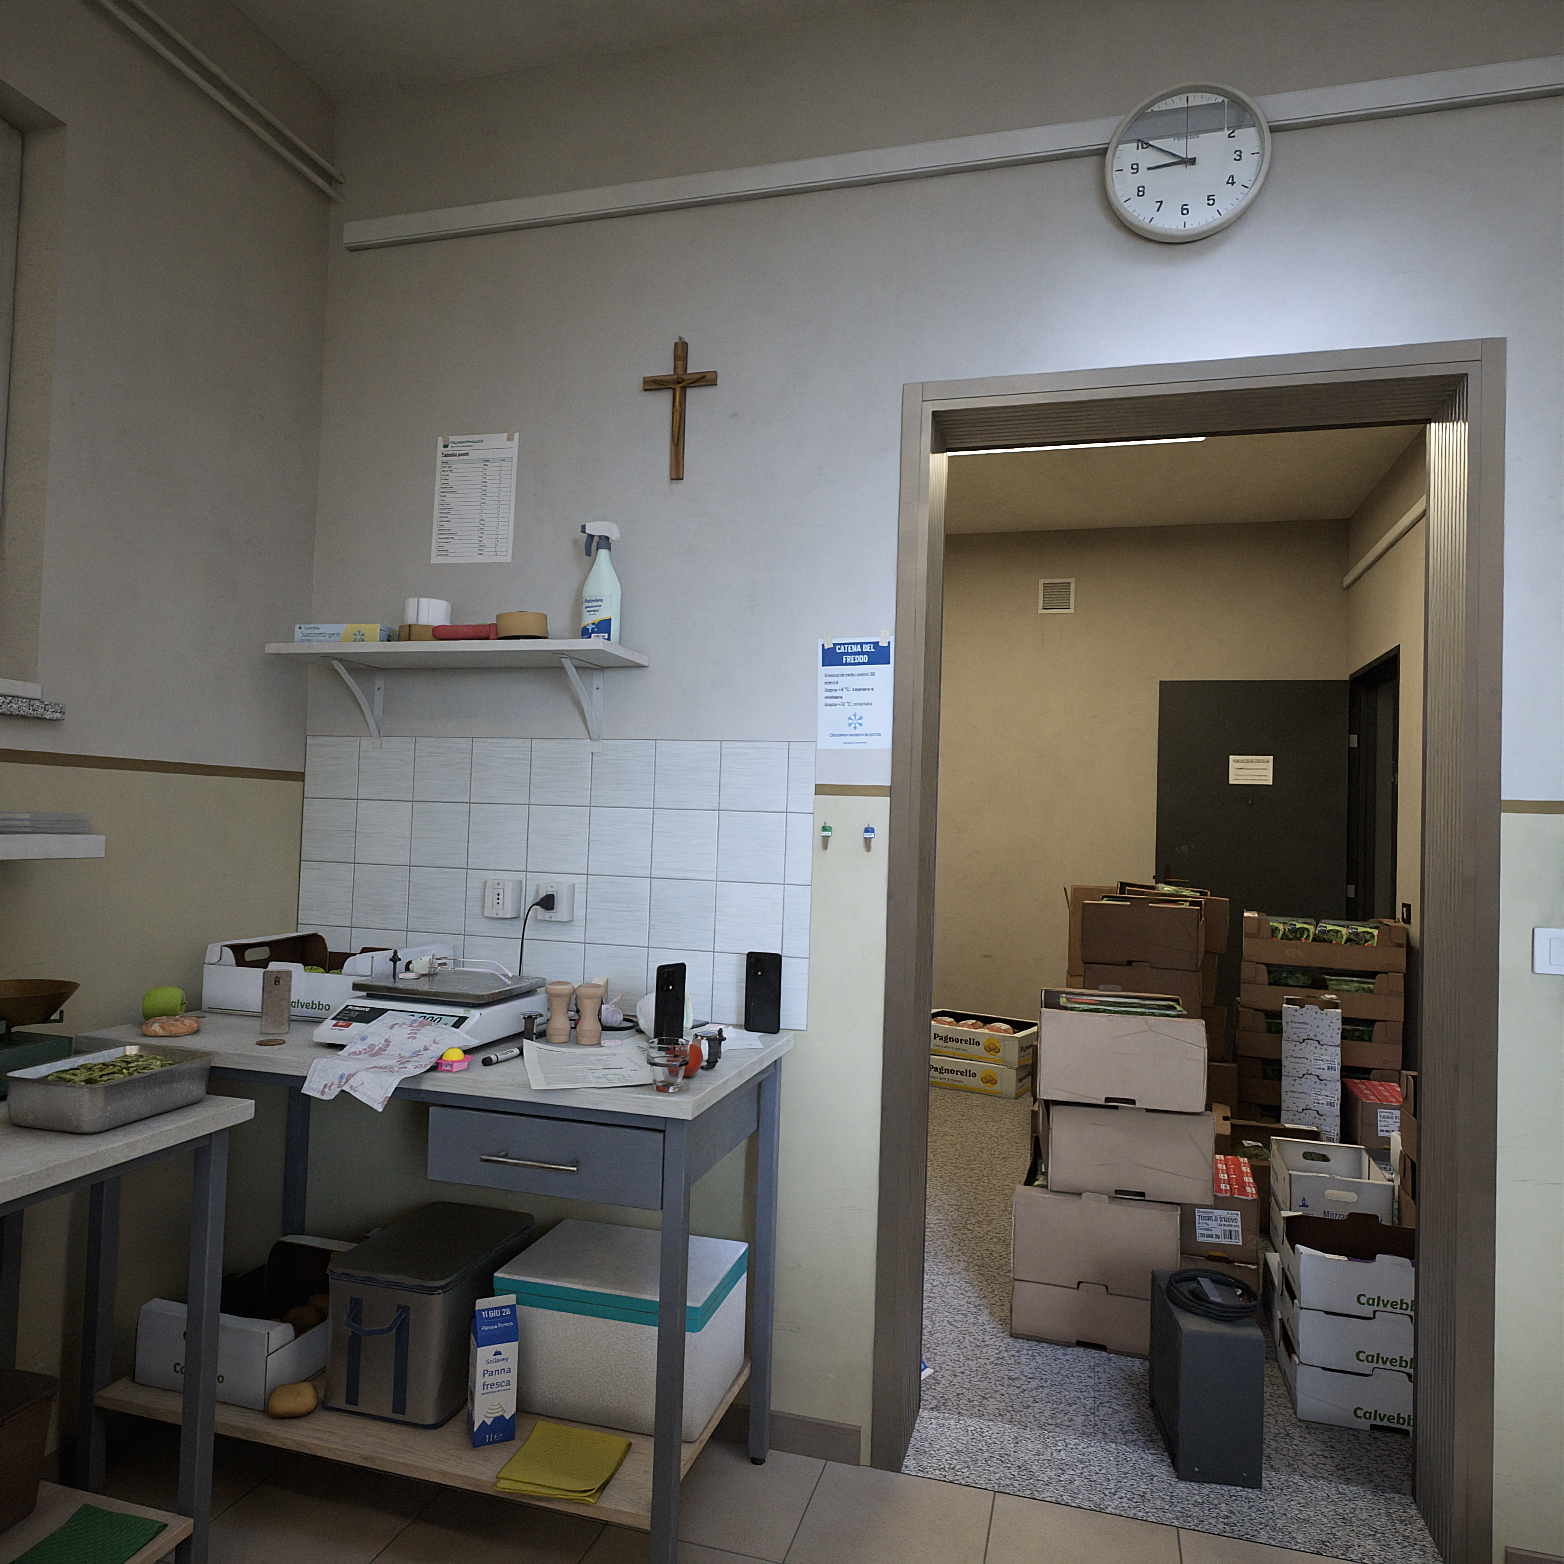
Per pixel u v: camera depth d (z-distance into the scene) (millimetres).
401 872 2550
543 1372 1977
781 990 2291
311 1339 2069
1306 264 2069
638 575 2416
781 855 2302
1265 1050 4522
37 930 1978
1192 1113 2760
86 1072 1677
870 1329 2211
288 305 2547
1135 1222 2702
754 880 2316
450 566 2547
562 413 2483
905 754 2233
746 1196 2293
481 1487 1784
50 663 1990
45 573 1977
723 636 2356
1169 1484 2172
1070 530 6262
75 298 2021
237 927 2440
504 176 2549
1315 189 2070
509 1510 2023
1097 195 2179
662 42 2445
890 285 2287
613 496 2441
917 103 2287
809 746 2295
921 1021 2314
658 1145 1725
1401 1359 2379
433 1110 1836
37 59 1939
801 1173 2263
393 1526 1967
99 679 2088
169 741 2249
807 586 2310
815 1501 2080
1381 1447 2330
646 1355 1929
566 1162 1766
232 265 2382
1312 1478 2209
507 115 2554
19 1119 1592
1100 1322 2719
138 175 2146
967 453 4810
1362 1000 4424
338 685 2617
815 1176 2254
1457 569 2017
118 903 2141
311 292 2620
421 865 2536
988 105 2246
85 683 2060
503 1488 1750
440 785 2531
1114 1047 2742
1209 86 2091
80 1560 1611
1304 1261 2439
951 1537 1988
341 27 2431
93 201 2053
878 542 2272
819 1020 2265
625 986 2386
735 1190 2300
